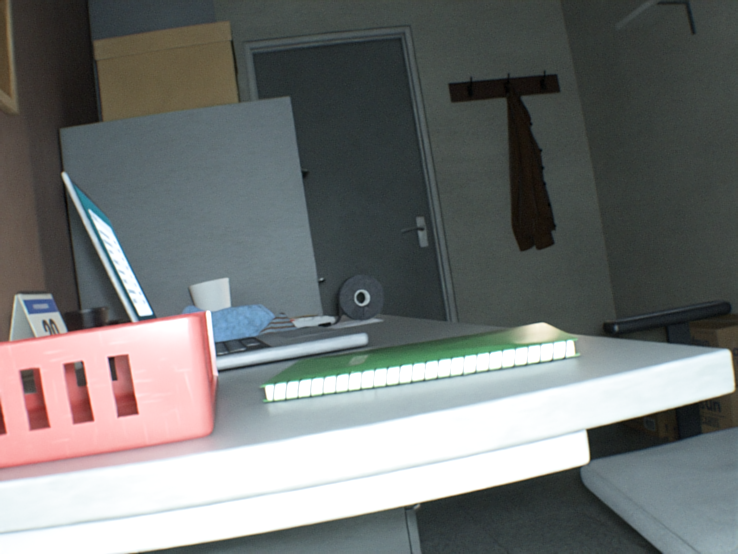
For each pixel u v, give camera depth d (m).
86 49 2.372
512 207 3.555
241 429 0.391
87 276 1.826
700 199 2.835
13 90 1.398
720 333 2.324
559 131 3.711
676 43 2.804
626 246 3.505
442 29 3.635
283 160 1.917
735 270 2.673
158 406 0.374
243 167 1.900
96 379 0.368
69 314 1.247
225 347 0.891
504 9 3.693
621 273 3.595
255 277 1.894
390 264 3.623
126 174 1.852
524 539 2.015
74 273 1.828
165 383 0.375
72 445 0.365
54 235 1.676
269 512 0.377
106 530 0.363
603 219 3.700
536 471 0.400
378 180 3.631
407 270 3.635
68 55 2.066
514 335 0.546
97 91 2.441
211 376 0.620
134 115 1.941
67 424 0.365
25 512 0.324
